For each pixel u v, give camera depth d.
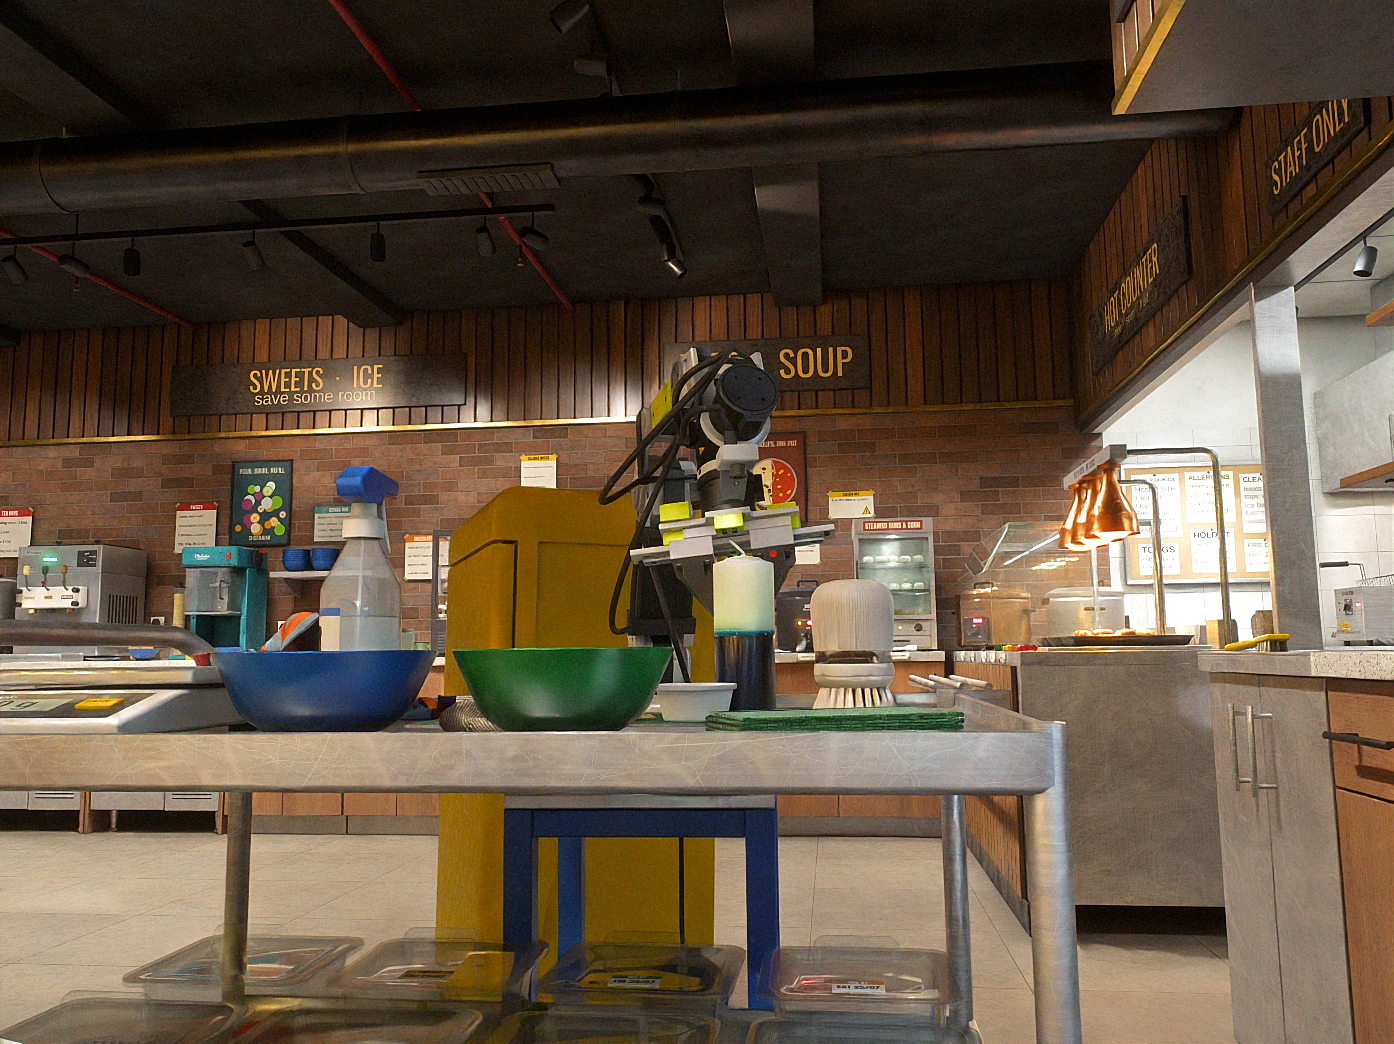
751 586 0.985
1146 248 4.534
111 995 2.922
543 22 3.565
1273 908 2.000
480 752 0.652
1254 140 3.434
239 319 6.659
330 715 0.736
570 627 2.532
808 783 0.626
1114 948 3.260
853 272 5.961
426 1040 1.017
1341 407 5.510
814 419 6.177
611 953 2.493
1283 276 3.408
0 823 6.025
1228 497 5.830
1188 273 4.042
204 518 6.541
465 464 6.403
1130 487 5.899
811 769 0.627
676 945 2.549
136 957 3.290
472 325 6.481
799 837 5.263
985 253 5.698
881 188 4.879
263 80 3.902
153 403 6.677
